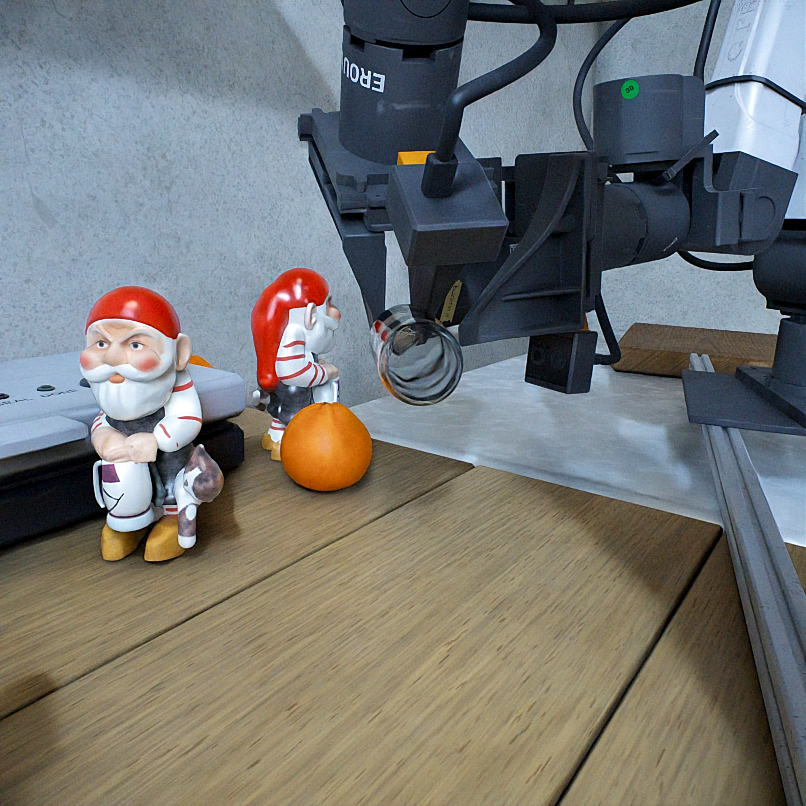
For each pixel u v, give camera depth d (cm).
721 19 126.7
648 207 46.6
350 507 41.4
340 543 36.8
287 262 78.5
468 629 29.5
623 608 31.6
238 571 33.5
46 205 55.5
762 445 67.8
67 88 55.3
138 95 60.4
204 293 69.8
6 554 34.2
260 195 73.6
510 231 46.8
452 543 37.3
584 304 42.0
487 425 70.7
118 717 23.6
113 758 21.8
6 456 30.4
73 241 57.8
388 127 33.6
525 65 27.8
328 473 41.8
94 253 59.5
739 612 31.7
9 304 54.5
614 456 62.8
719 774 22.2
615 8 29.7
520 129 118.4
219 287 71.2
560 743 23.2
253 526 38.4
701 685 26.5
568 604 31.7
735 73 49.2
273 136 73.7
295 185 77.5
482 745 23.0
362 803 20.5
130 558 34.3
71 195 57.0
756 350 99.9
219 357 72.8
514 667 27.1
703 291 136.6
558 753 22.8
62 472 35.5
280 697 24.9
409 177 30.2
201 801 20.4
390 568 34.4
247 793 20.7
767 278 57.9
